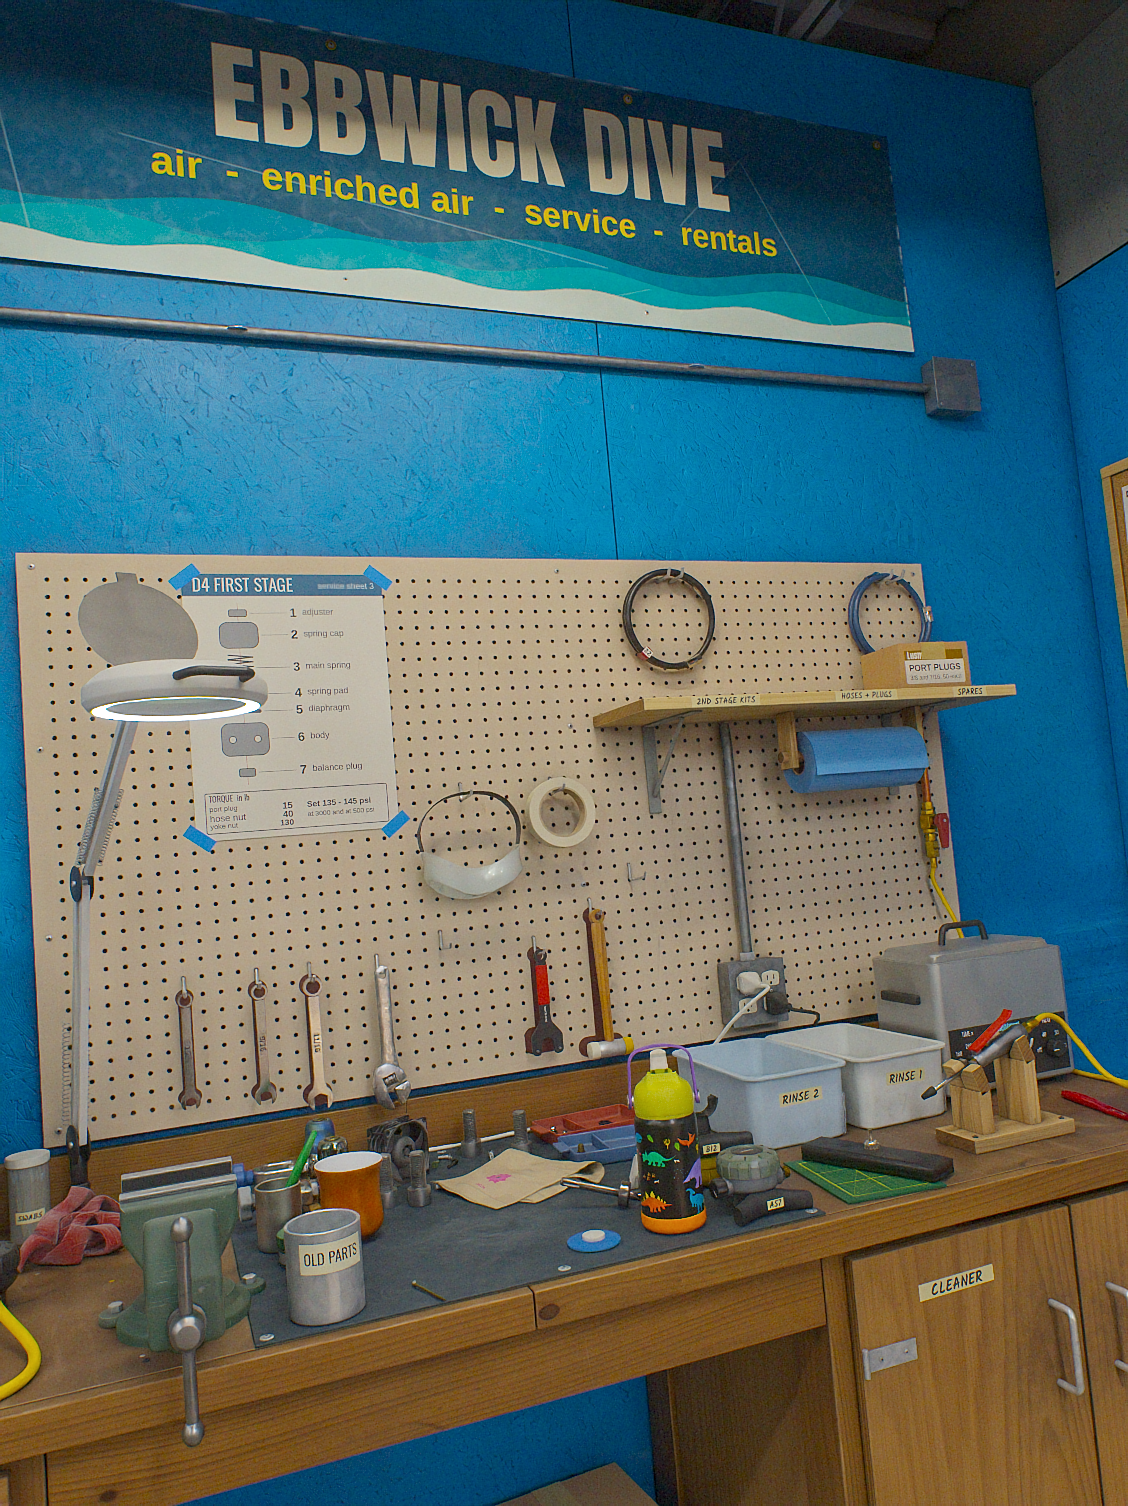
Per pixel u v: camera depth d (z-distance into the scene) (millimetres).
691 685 1926
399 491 1804
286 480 1740
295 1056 1631
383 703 1730
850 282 2161
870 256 2186
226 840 1628
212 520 1694
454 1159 1601
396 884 1710
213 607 1654
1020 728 2208
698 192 2064
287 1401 1066
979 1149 1451
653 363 1969
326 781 1687
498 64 1945
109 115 1695
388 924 1699
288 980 1639
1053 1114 1538
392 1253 1264
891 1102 1616
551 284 1934
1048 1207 1390
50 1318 1166
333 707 1702
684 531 1983
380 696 1730
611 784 1854
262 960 1629
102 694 1108
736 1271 1212
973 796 2149
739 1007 1842
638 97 2040
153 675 1098
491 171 1915
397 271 1835
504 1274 1174
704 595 1922
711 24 2118
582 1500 1623
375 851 1703
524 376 1903
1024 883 2172
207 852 1617
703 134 2082
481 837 1765
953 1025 1721
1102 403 2262
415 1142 1564
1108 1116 1571
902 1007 1793
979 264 2295
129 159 1699
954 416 2221
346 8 1857
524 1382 1148
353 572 1736
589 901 1813
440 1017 1713
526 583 1837
